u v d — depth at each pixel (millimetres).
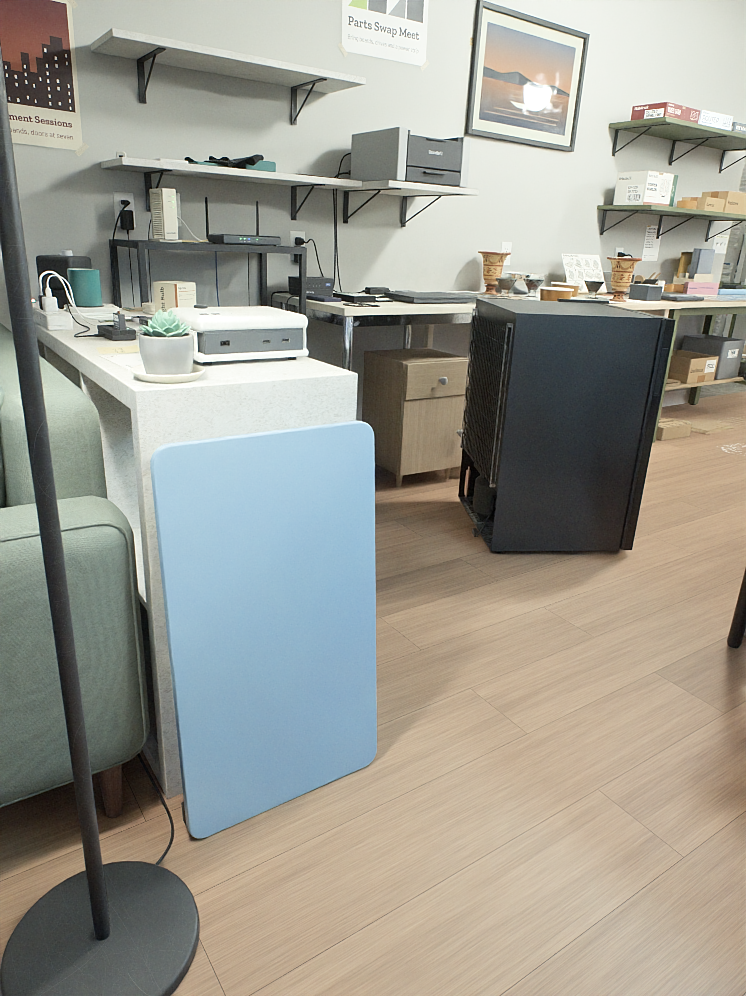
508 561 2335
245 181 2702
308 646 1246
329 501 1201
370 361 2954
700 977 1024
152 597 1147
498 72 3195
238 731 1203
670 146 4008
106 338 1481
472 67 3106
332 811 1287
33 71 2222
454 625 1930
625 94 3687
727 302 3776
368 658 1334
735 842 1262
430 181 2715
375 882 1149
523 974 1016
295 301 2739
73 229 2431
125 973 968
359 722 1358
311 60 2710
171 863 1166
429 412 2873
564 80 3422
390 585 2134
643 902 1137
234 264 2791
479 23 3042
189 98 2508
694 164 4176
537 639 1881
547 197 3606
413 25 2896
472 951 1045
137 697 1150
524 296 3370
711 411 4704
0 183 656
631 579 2250
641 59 3673
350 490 1221
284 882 1141
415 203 3174
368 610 1307
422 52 2959
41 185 2337
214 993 970
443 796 1334
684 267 4301
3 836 1201
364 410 3057
